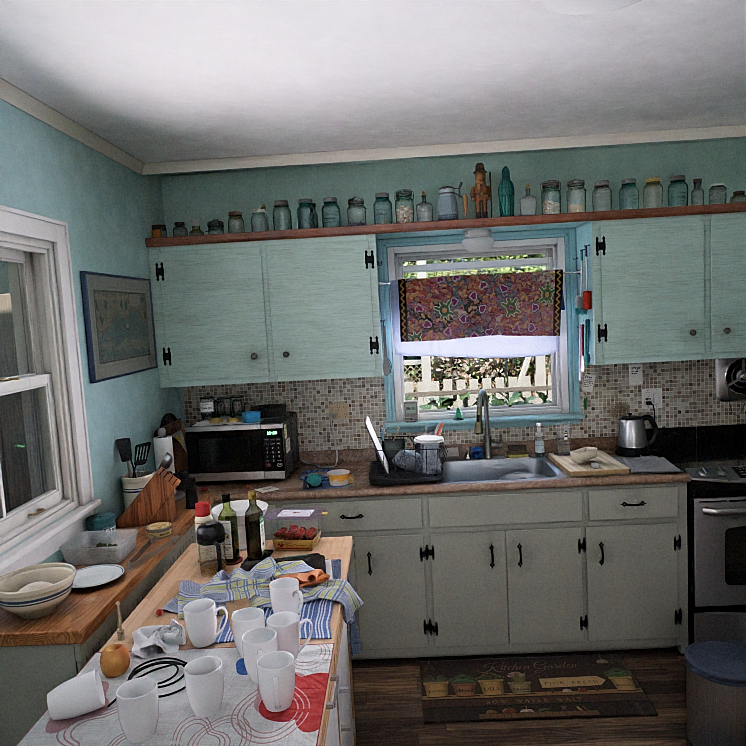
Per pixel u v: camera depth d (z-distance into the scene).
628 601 3.287
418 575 3.306
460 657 3.401
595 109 2.915
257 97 2.507
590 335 3.547
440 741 2.752
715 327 3.443
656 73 2.487
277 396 3.864
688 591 3.312
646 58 2.324
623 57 2.302
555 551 3.273
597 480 3.220
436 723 2.870
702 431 3.805
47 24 1.810
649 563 3.266
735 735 2.459
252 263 3.480
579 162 3.692
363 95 2.552
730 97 2.848
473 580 3.300
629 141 3.367
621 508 3.243
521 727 2.813
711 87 2.694
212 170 3.463
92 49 1.990
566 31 2.052
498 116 2.940
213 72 2.229
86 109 2.535
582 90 2.640
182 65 2.153
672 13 1.963
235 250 3.476
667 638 3.313
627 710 2.873
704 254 3.419
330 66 2.233
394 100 2.634
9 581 2.043
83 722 1.485
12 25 1.804
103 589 2.155
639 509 3.241
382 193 3.448
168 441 3.183
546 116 2.983
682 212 3.378
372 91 2.511
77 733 1.446
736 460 3.402
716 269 3.414
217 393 3.872
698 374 3.781
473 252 3.610
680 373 3.783
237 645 1.721
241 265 3.483
